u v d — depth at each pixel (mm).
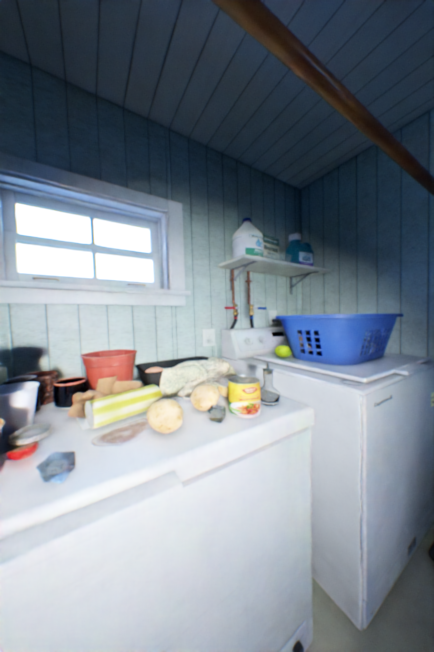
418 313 960
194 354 1053
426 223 924
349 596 586
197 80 772
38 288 718
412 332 981
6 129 689
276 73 754
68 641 271
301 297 1470
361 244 1144
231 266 1086
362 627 567
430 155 904
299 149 1097
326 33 649
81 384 554
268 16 299
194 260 1044
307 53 342
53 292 748
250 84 788
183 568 353
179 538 348
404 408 675
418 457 749
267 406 539
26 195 788
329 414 611
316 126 968
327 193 1289
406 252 986
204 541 373
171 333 989
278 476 468
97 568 287
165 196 963
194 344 1052
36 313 737
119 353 761
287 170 1253
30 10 591
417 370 690
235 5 283
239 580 416
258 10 291
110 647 297
